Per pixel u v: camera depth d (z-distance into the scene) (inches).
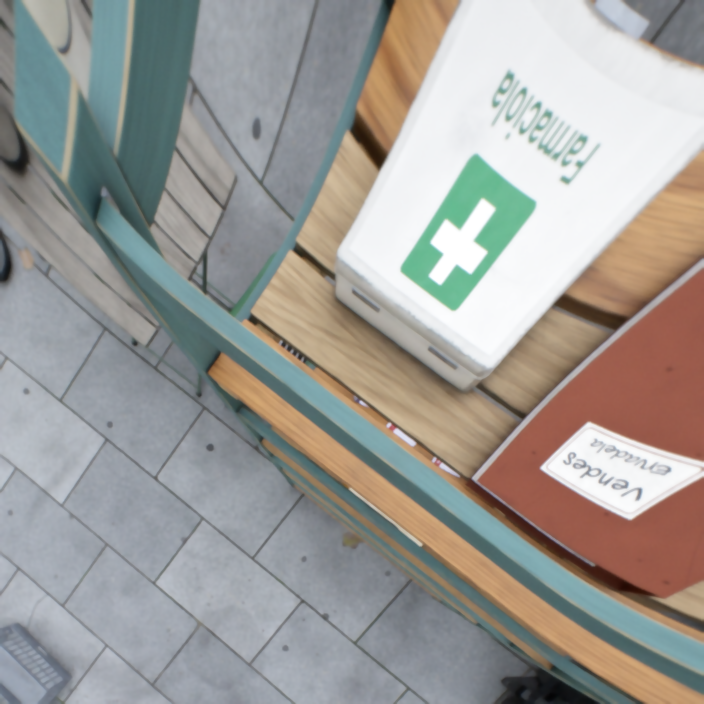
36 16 40.69
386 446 9.32
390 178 14.18
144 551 70.44
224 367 17.86
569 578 8.91
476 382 15.15
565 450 14.68
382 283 14.35
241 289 64.51
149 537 70.11
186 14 10.75
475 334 13.98
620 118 13.47
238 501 67.10
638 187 13.43
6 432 73.01
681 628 15.96
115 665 72.91
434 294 14.10
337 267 14.94
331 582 65.57
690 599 15.86
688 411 14.29
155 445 68.73
